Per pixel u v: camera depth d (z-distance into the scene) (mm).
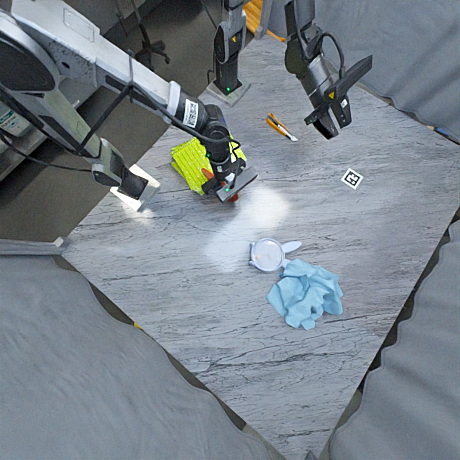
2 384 241
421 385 384
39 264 482
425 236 541
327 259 529
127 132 1599
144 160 589
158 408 357
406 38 497
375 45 539
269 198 564
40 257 498
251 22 1778
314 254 532
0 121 1226
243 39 491
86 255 533
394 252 532
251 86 640
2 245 384
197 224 549
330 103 406
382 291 512
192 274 522
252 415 458
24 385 253
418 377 391
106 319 478
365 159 587
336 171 580
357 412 456
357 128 608
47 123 259
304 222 549
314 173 579
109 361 354
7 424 209
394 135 603
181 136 604
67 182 1514
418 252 532
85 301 473
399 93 603
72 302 440
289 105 625
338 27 569
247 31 1804
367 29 526
